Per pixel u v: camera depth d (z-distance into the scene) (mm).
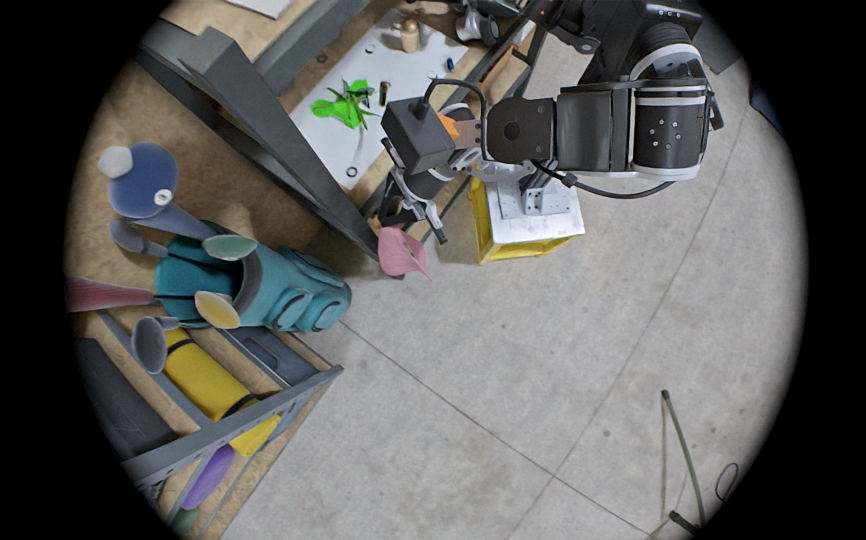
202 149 742
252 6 253
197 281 786
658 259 1560
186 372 828
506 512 1382
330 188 462
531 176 982
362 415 1452
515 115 306
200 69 202
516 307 1526
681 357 1485
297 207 1283
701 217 1594
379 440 1435
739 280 1542
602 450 1423
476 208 1459
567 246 1570
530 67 1113
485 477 1409
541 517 1377
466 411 1455
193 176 765
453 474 1411
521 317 1519
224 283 899
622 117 262
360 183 652
